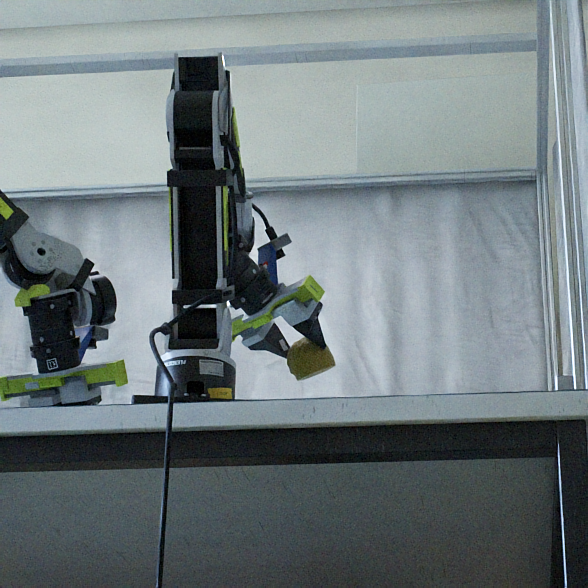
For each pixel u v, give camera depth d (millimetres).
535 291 2912
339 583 2325
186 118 1889
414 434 1725
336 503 1984
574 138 1869
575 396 1718
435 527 2074
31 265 2069
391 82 3445
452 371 2855
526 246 2959
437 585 2334
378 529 2083
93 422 1756
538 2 2497
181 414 1751
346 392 2846
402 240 2994
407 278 2956
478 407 1722
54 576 2295
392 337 2892
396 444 1722
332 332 2906
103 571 2270
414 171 3017
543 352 2854
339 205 3033
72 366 2080
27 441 1764
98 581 2319
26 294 2069
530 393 1724
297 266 2989
